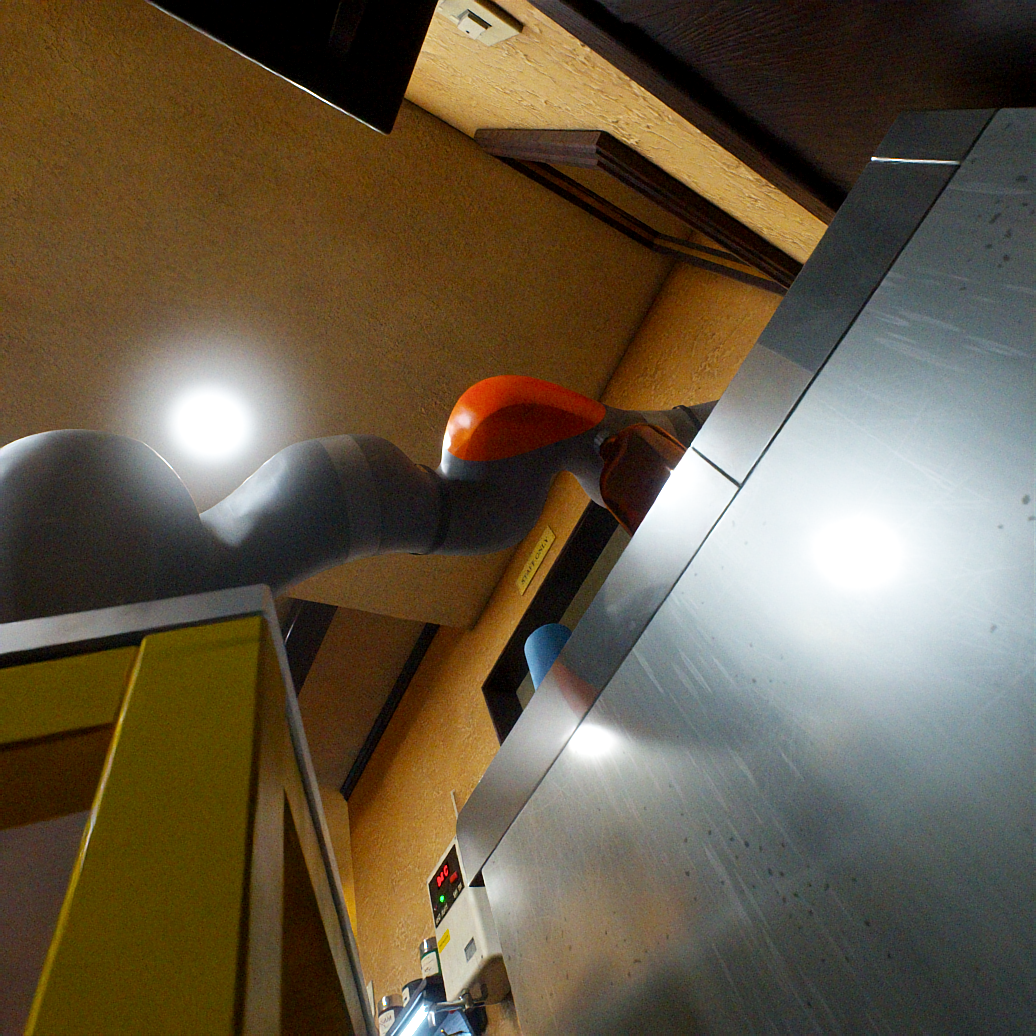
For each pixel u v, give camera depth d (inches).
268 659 6.93
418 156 62.58
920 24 11.50
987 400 10.18
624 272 75.13
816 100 16.49
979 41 11.13
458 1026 72.43
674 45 17.66
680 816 13.26
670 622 15.00
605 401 81.75
